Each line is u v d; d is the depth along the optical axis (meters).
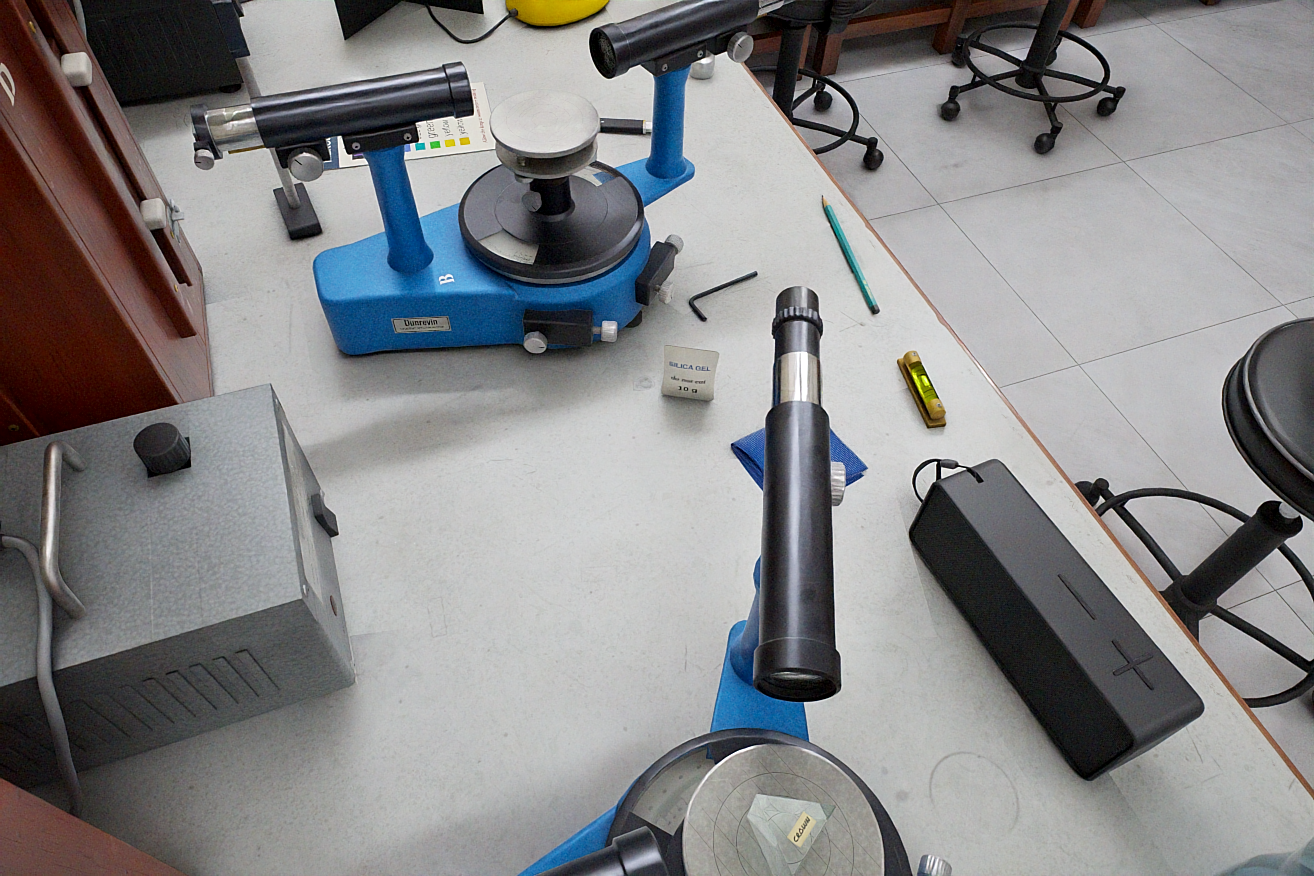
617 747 0.558
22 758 0.488
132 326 0.546
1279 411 1.111
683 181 0.785
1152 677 0.515
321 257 0.719
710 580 0.632
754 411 0.728
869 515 0.670
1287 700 1.379
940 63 2.731
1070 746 0.554
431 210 0.869
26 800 0.347
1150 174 2.418
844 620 0.617
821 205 0.894
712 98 1.005
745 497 0.676
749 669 0.495
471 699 0.574
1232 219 2.311
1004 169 2.411
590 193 0.746
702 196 0.897
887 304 0.810
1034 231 2.255
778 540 0.396
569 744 0.559
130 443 0.523
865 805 0.373
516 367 0.749
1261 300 2.126
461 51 1.047
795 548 0.390
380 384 0.733
